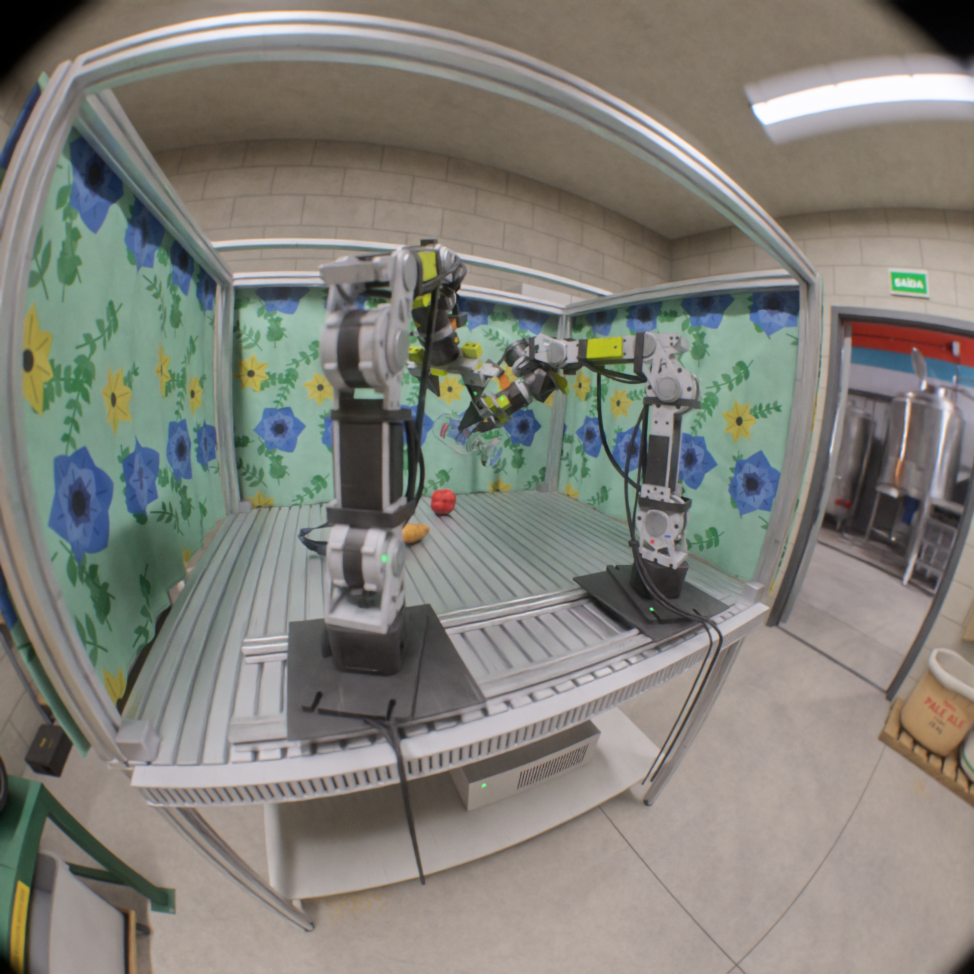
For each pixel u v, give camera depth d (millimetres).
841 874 495
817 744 1090
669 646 560
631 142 279
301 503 1149
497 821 790
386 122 1219
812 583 2658
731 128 900
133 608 405
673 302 890
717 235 1976
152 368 483
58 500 245
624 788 881
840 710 1241
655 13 388
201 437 811
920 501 2877
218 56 97
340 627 392
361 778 335
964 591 841
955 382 2488
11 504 141
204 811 778
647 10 384
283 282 867
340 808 771
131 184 226
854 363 4189
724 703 1450
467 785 781
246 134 1053
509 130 1318
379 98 1015
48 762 550
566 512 1248
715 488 874
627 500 636
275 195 1333
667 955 471
